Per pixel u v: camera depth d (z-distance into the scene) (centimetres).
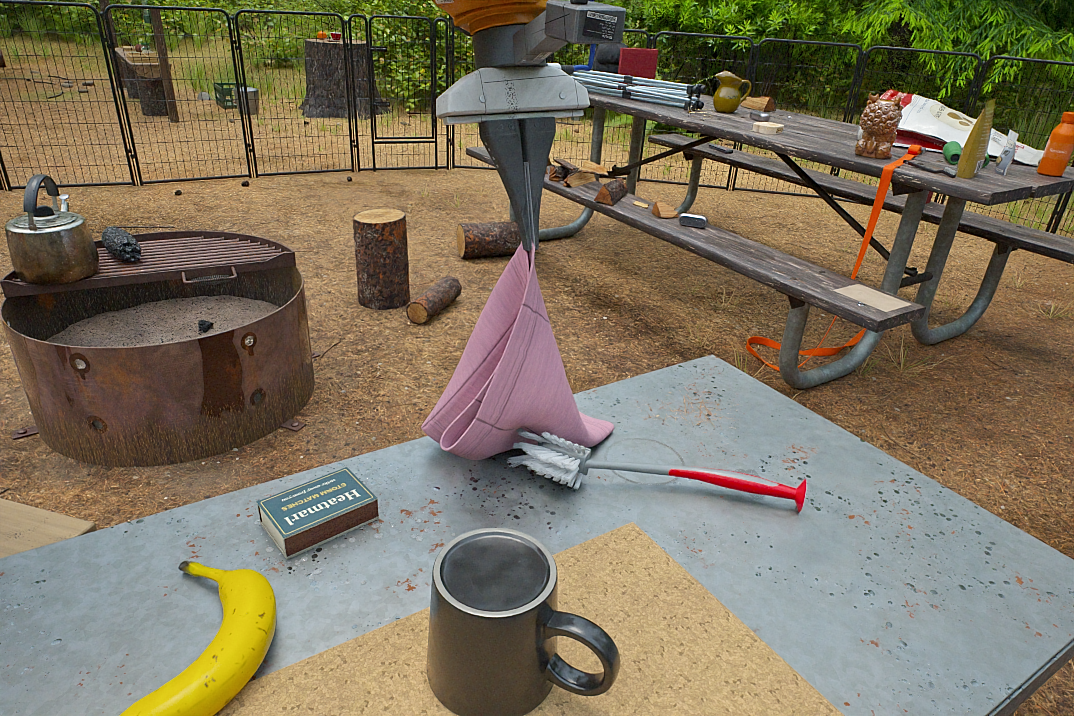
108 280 204.9
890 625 55.8
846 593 58.6
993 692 50.8
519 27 57.0
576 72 349.7
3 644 49.9
